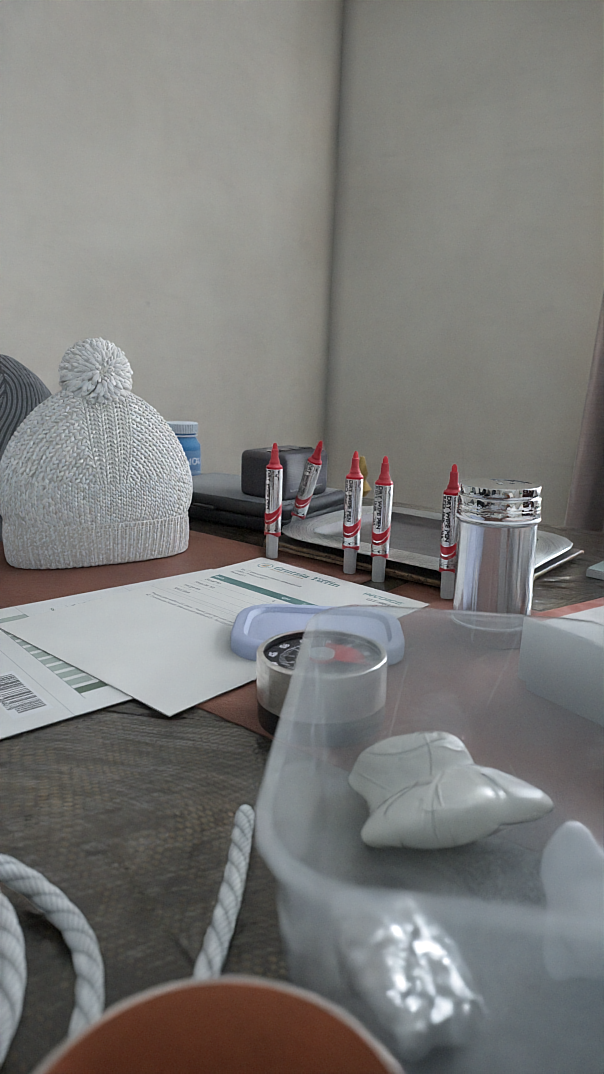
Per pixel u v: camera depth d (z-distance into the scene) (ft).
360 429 6.474
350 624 1.898
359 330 6.313
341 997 0.794
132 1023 0.526
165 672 1.650
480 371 5.759
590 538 3.116
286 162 5.651
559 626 1.554
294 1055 0.548
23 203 3.977
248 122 5.251
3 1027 0.770
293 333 6.070
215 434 5.501
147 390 4.889
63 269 4.234
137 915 0.959
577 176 5.136
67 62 4.059
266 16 5.230
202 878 1.028
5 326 4.003
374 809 1.093
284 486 3.033
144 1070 0.542
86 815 1.157
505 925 0.967
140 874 1.032
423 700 1.577
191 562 2.543
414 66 5.665
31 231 4.039
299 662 1.430
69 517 2.370
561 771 1.326
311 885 1.023
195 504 3.156
